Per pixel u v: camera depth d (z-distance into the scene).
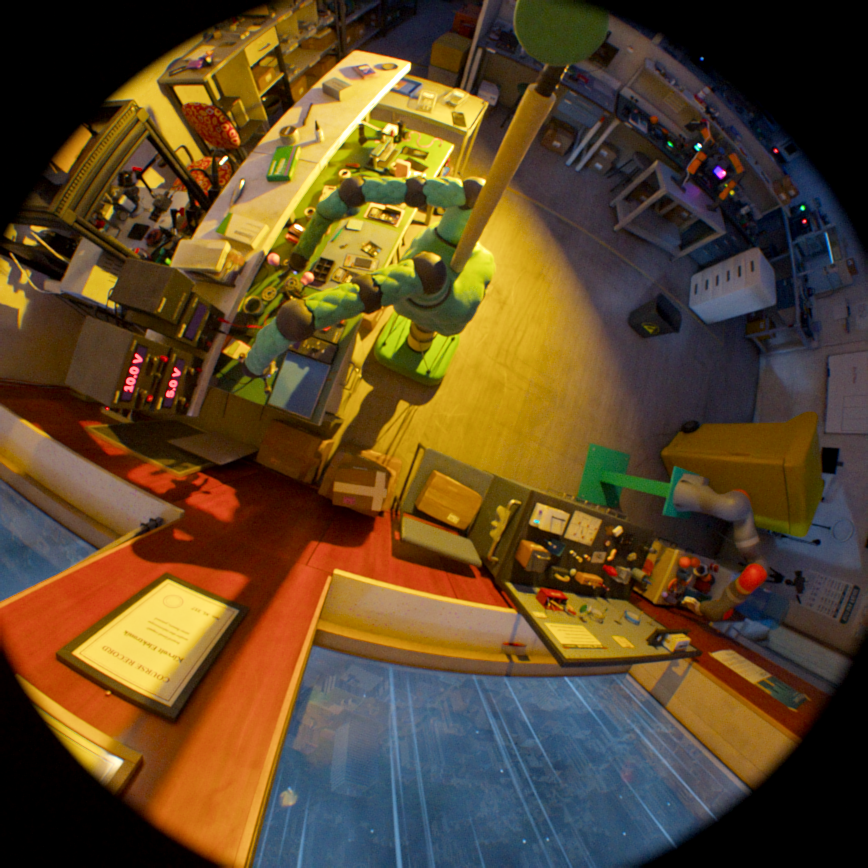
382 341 1.744
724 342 2.551
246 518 1.020
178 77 0.697
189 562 0.616
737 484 1.689
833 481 1.586
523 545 1.195
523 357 2.094
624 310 2.243
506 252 2.026
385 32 1.572
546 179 2.051
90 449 0.824
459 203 0.704
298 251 0.827
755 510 1.608
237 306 0.740
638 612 1.219
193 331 0.605
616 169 2.185
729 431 1.888
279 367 1.120
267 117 1.448
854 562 1.170
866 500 1.204
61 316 1.011
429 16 1.665
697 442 2.124
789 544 1.898
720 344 2.535
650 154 1.814
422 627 0.946
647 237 2.118
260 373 0.792
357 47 1.606
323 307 0.580
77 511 0.677
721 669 0.777
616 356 2.244
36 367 0.944
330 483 1.458
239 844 0.131
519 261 2.048
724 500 1.134
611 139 1.869
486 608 0.983
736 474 1.660
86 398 1.261
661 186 1.515
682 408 2.430
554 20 0.125
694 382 2.454
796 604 1.586
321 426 1.886
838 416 1.618
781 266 2.359
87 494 0.702
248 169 0.675
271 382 1.118
